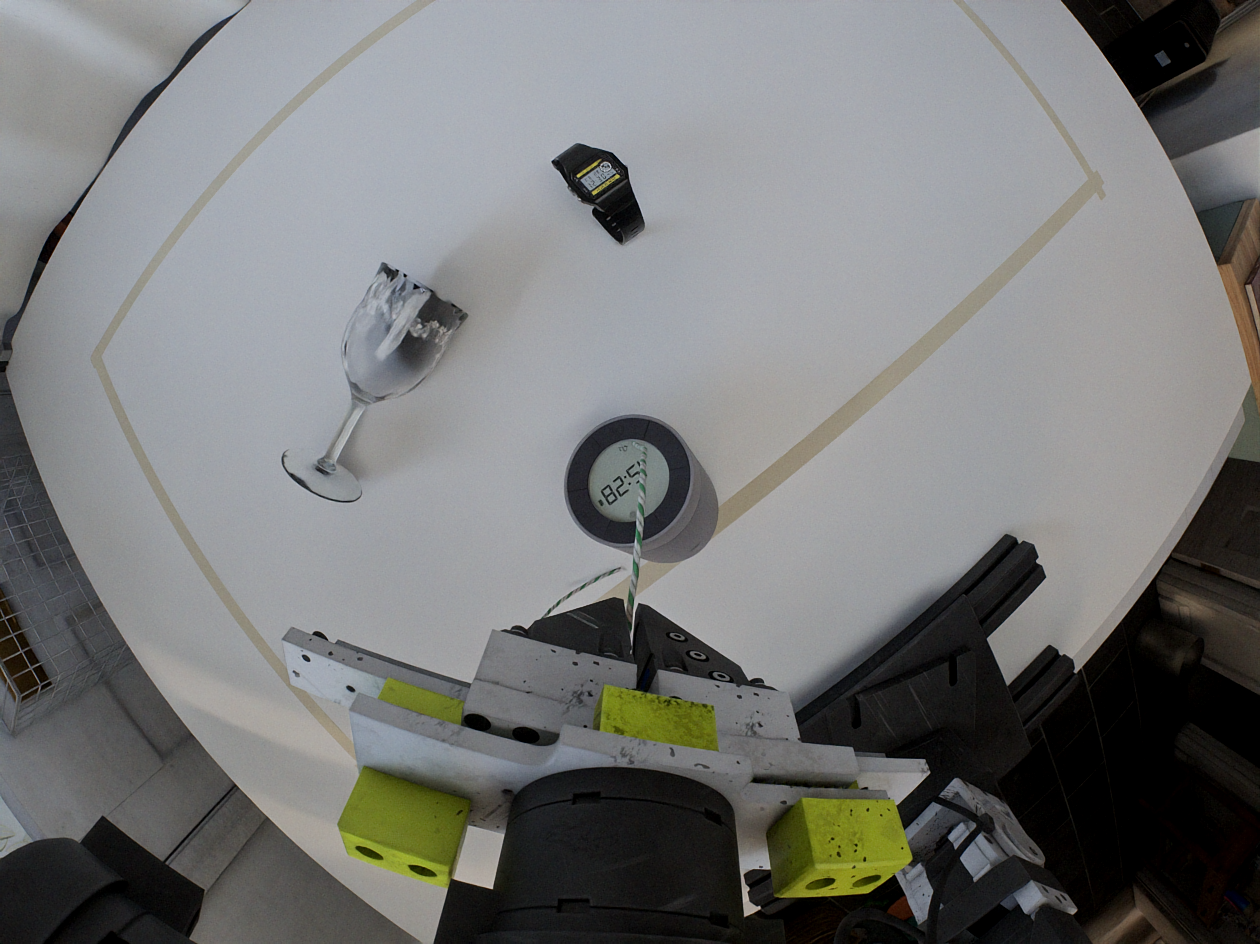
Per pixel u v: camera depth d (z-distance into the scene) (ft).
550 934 0.217
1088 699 4.479
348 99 1.084
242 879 1.686
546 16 1.047
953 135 1.060
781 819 0.360
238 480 1.231
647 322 1.160
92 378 1.200
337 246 1.144
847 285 1.135
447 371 1.183
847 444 1.186
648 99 1.082
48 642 1.531
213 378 1.194
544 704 0.395
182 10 0.867
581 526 1.003
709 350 1.165
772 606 1.243
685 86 1.074
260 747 1.356
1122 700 4.494
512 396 1.188
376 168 1.114
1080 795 4.721
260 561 1.261
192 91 1.062
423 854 0.314
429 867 0.319
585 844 0.279
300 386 1.193
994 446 1.176
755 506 1.211
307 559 1.255
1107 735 4.571
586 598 1.249
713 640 1.258
